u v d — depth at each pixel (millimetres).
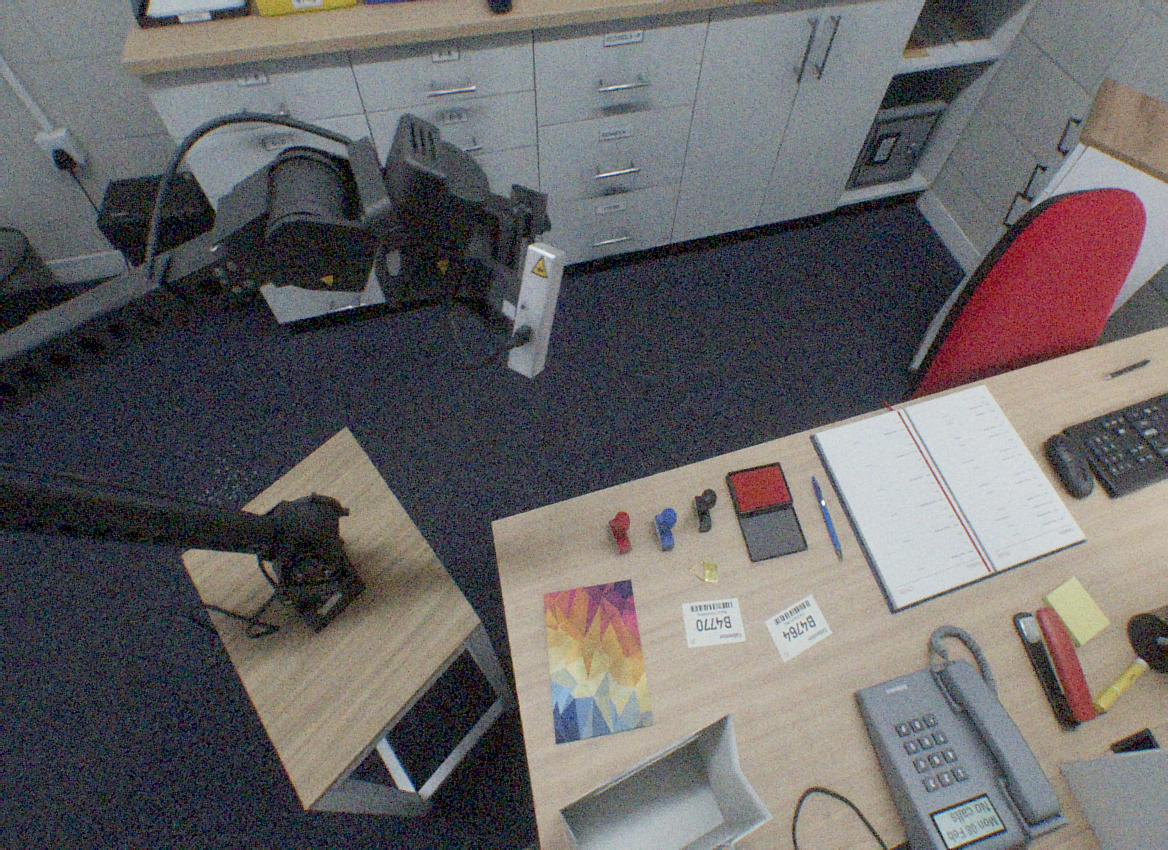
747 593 918
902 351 2153
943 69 2292
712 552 948
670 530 942
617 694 833
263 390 1922
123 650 1514
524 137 1696
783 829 766
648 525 965
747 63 1738
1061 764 815
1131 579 965
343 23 1368
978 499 1007
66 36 1581
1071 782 804
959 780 750
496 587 1646
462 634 856
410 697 812
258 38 1319
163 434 1824
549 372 2020
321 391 1932
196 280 403
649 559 937
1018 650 897
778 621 899
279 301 1866
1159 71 1628
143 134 1817
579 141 1762
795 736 821
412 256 429
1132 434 1091
